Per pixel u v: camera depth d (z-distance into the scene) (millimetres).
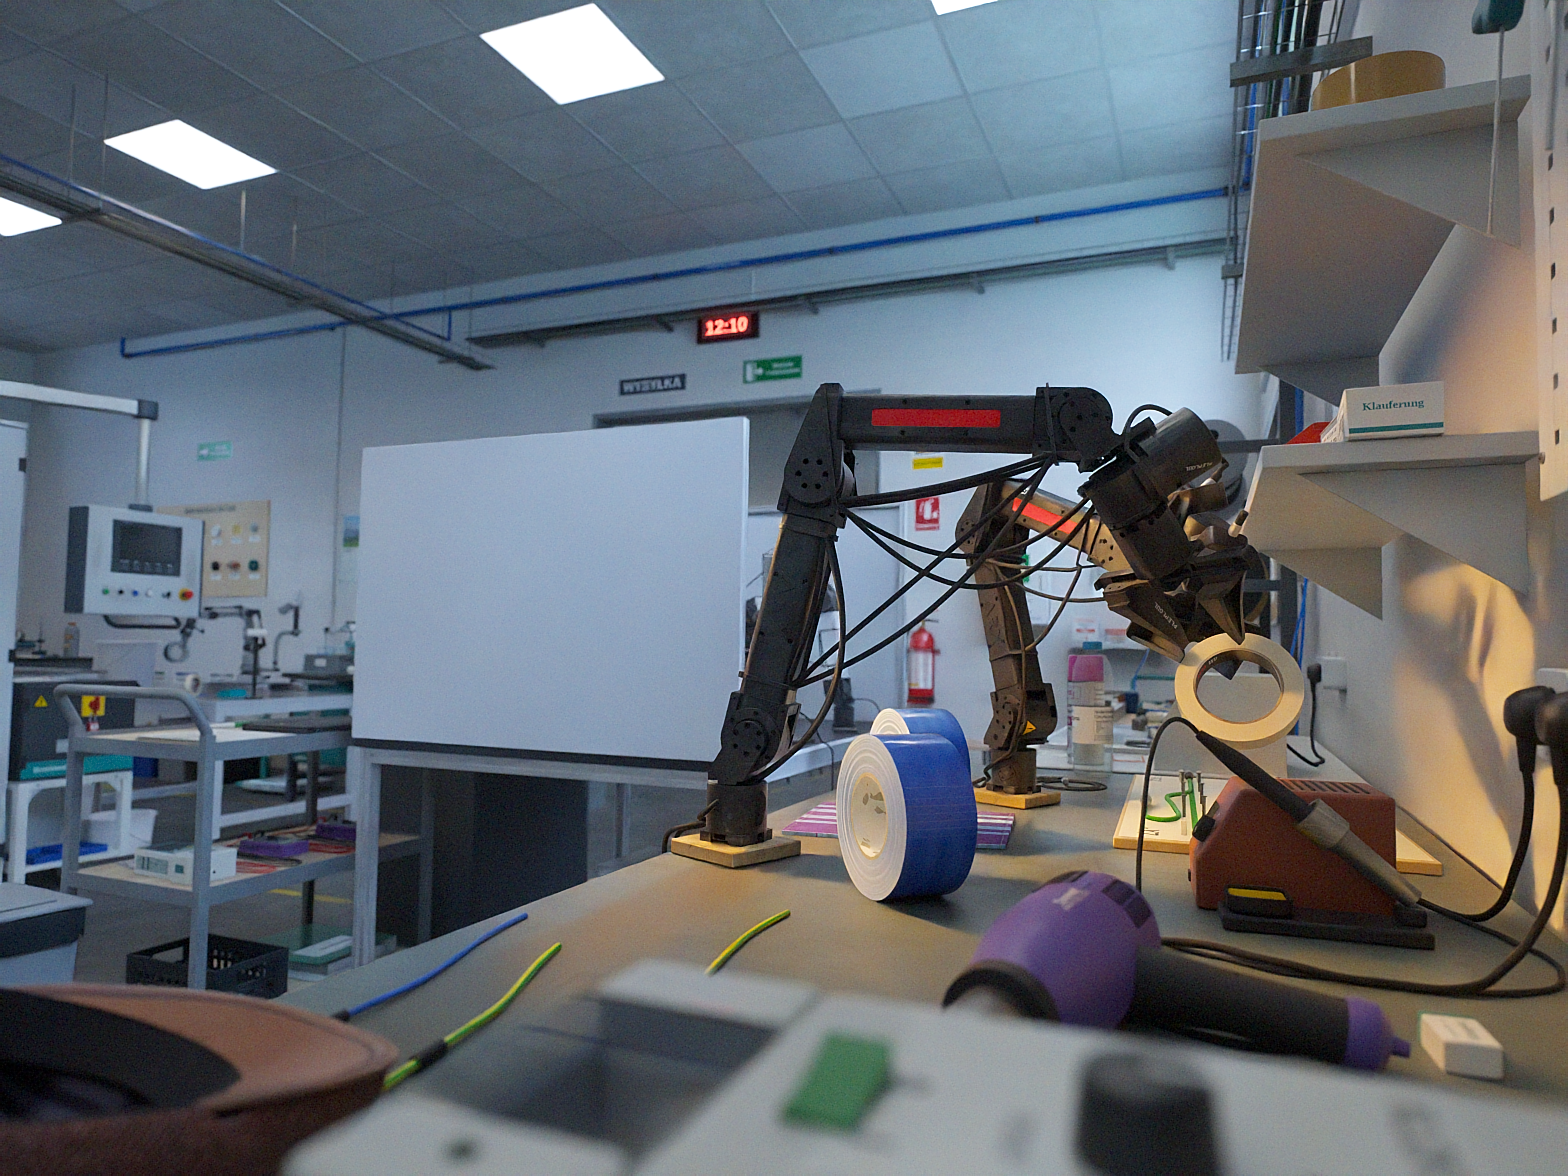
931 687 5443
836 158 5106
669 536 2136
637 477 2175
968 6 3874
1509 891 717
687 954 672
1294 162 906
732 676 2060
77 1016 403
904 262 5769
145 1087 386
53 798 4454
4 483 3859
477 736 2307
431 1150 157
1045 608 5214
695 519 2113
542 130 4875
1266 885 795
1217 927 758
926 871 786
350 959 2676
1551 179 674
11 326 8129
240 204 5760
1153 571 923
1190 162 5090
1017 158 5075
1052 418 918
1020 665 1338
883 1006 223
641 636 2150
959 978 466
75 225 6087
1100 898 543
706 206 5685
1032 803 1306
